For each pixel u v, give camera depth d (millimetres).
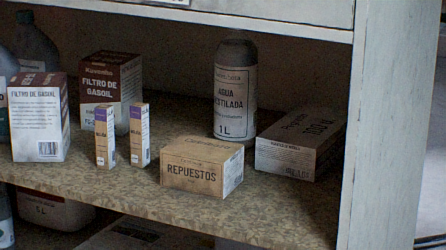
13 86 1420
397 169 1407
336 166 1484
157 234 1846
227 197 1350
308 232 1237
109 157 1438
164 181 1378
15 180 1413
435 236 2119
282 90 1748
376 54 1114
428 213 2314
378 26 1098
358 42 1051
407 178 1519
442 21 4598
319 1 1055
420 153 1609
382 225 1372
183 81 1852
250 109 1524
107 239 1817
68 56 1976
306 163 1409
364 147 1142
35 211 1928
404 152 1441
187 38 1810
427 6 1414
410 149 1493
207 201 1334
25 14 1588
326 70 1687
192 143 1392
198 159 1334
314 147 1399
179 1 1145
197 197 1348
